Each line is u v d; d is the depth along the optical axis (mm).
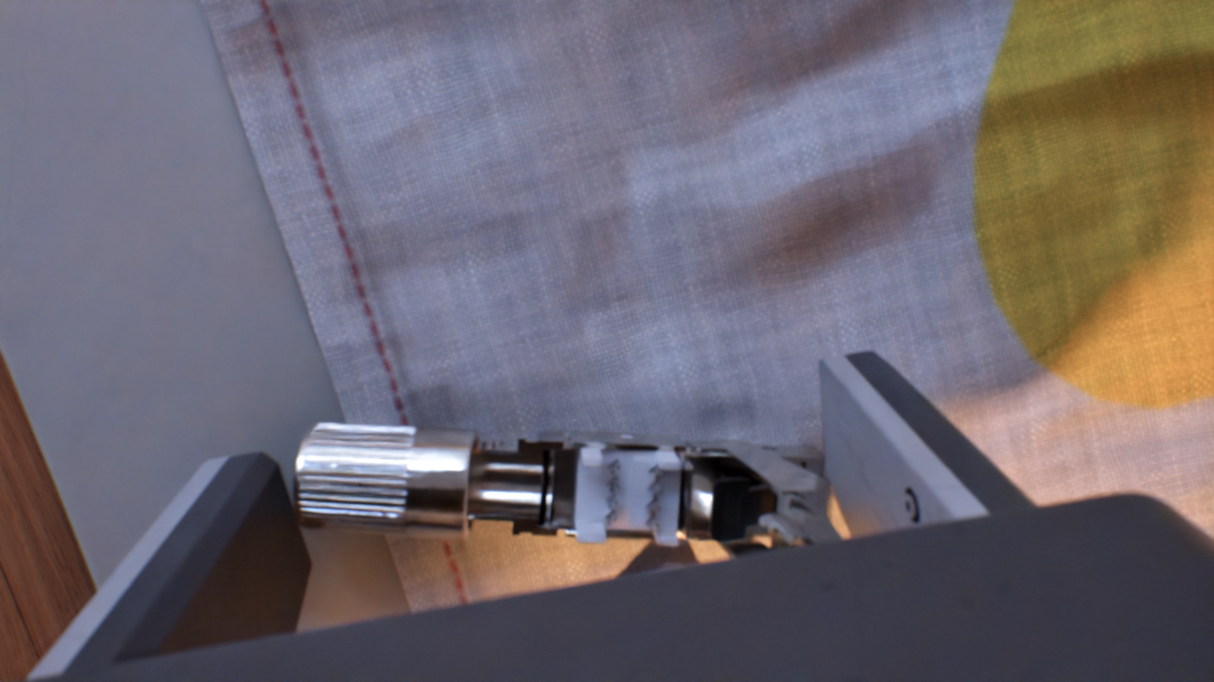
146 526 139
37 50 129
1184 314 145
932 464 97
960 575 62
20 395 136
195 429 138
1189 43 139
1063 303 143
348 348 137
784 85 136
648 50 134
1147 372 146
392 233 135
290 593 125
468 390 139
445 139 134
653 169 136
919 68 137
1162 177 142
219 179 133
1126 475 148
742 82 135
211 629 101
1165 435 148
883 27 136
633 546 144
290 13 130
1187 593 58
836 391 124
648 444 134
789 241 139
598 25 133
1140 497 67
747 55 135
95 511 139
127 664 66
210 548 106
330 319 136
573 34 133
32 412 136
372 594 143
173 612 94
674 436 140
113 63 130
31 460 1024
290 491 140
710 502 137
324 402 139
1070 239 142
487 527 142
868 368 124
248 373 137
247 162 133
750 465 125
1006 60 138
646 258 138
